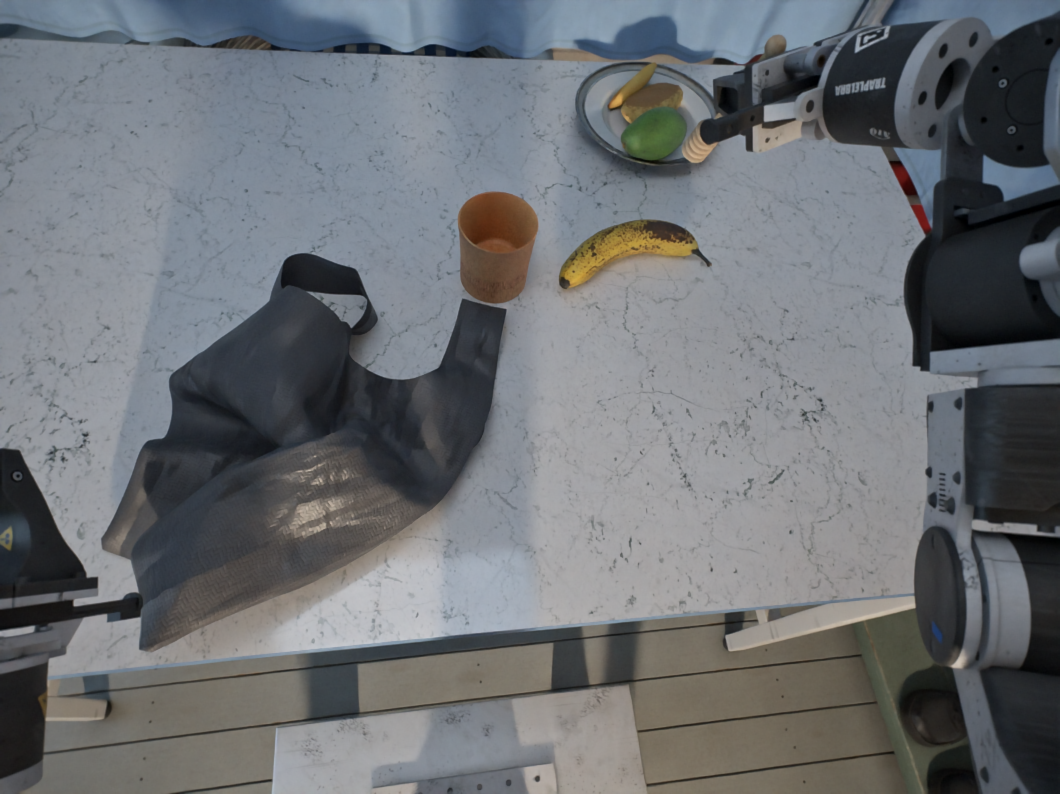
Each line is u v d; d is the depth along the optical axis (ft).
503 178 2.499
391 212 2.359
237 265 2.177
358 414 1.930
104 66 2.548
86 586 1.043
